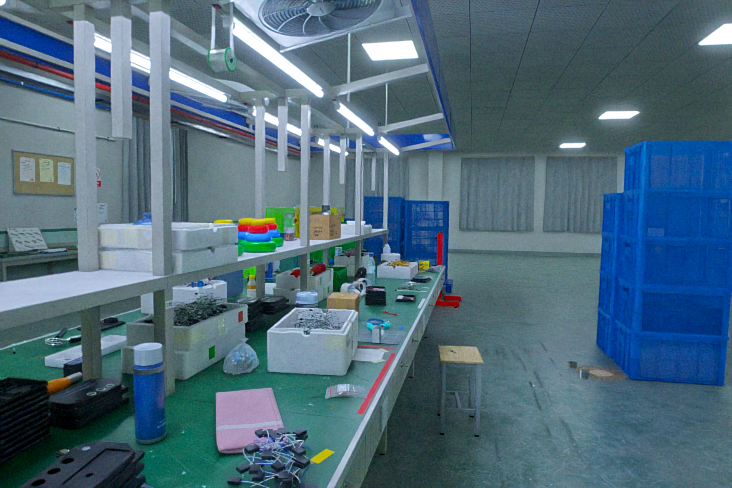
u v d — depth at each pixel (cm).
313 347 156.4
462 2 414.2
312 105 840.7
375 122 997.1
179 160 867.5
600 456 248.8
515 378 367.3
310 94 244.3
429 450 254.8
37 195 597.0
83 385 127.1
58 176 626.0
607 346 423.5
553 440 266.8
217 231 156.8
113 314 565.6
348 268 390.5
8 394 102.9
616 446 259.6
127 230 142.2
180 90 261.1
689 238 349.9
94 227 141.0
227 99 242.0
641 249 358.0
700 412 304.1
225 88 238.3
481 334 498.8
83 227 138.8
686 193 348.4
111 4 131.8
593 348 450.2
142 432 107.6
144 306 242.2
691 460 244.0
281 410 128.5
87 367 142.0
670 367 358.7
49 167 611.7
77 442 108.1
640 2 403.5
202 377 152.5
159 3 128.4
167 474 96.1
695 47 509.0
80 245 139.5
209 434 113.9
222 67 138.3
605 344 430.8
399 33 490.9
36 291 106.3
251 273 460.0
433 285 348.7
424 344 459.1
